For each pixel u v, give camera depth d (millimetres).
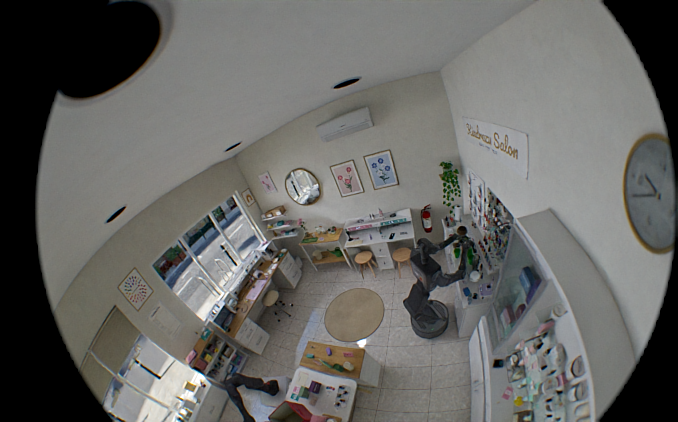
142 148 426
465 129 1788
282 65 642
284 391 1269
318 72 948
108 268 681
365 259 3092
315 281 3631
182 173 1539
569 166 411
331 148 2806
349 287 3214
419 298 1617
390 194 3007
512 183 1036
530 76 460
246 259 3112
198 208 2381
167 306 1437
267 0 206
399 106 2270
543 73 361
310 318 2812
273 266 3213
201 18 144
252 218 3558
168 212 1825
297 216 3693
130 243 1122
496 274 1465
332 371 1327
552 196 583
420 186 2818
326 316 2767
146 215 1444
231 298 2607
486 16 380
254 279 3028
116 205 542
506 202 1195
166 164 877
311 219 3649
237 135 1643
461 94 1524
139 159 471
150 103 262
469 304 1357
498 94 847
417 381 1447
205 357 1527
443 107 2126
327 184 3159
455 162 2484
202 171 2485
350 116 2306
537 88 453
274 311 3032
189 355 1357
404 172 2762
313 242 3464
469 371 1286
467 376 1244
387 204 3115
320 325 2633
